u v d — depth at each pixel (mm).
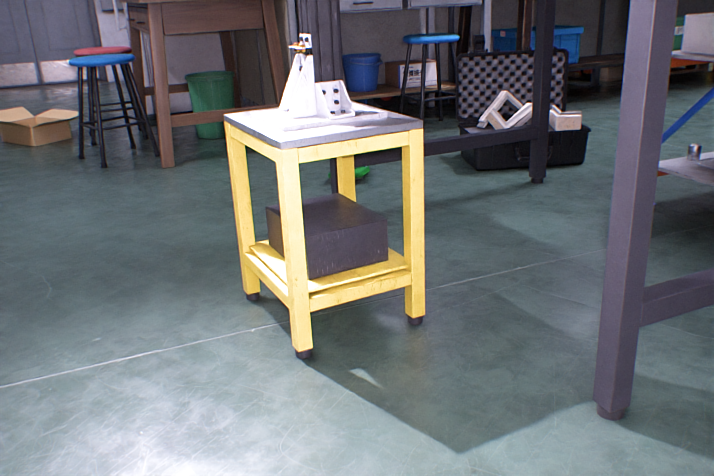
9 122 3472
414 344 1454
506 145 2685
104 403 1295
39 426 1234
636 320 1115
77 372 1406
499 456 1102
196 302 1698
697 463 1066
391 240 2048
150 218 2351
